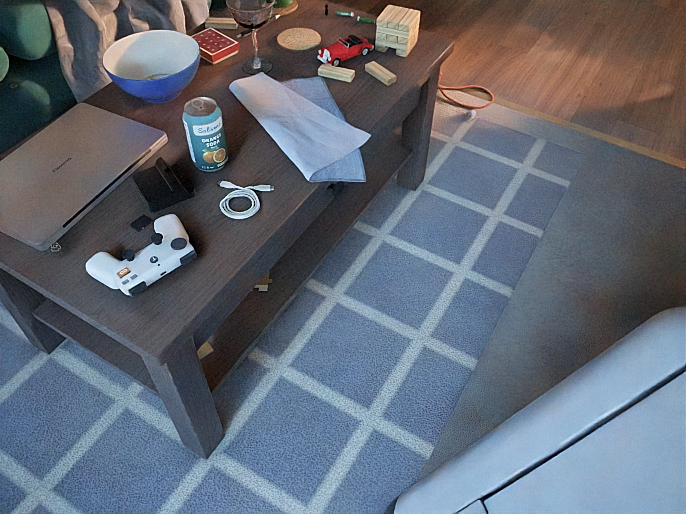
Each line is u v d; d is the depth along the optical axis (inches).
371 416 48.12
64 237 37.58
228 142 44.04
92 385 49.47
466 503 16.98
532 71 82.48
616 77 81.99
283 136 43.36
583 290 57.22
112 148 42.31
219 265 36.27
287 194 40.47
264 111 45.29
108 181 40.03
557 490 15.24
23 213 37.93
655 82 81.41
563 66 83.52
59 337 51.49
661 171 69.00
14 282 44.75
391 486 44.42
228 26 54.80
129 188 40.63
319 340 52.80
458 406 49.05
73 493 43.58
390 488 44.32
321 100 47.55
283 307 48.52
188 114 38.31
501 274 58.09
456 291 56.63
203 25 55.38
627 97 78.83
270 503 43.45
